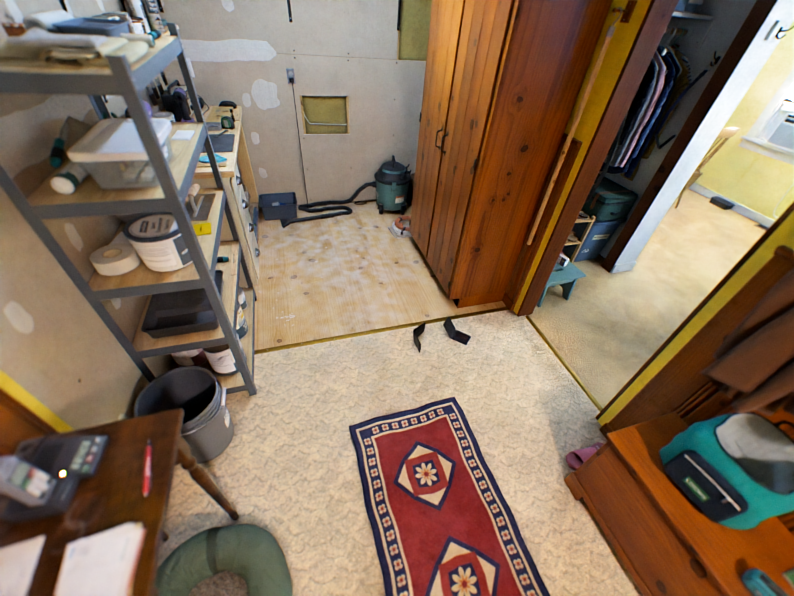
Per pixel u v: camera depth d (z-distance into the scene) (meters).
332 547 1.345
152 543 0.696
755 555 1.040
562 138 1.772
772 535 1.085
